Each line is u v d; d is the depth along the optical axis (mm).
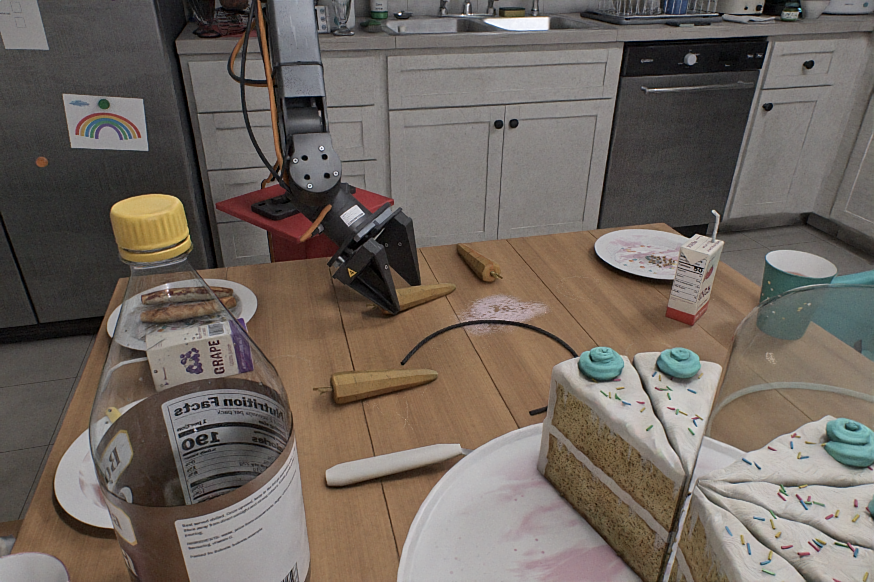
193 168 2063
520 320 823
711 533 296
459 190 2401
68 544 515
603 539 398
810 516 296
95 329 2135
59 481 555
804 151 2718
